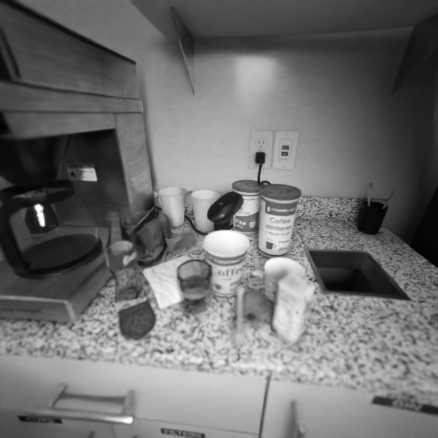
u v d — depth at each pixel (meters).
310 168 0.707
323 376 0.315
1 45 0.254
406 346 0.352
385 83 0.596
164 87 0.649
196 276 0.417
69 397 0.432
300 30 0.531
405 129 0.636
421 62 0.506
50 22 0.310
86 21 0.603
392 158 0.671
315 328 0.377
